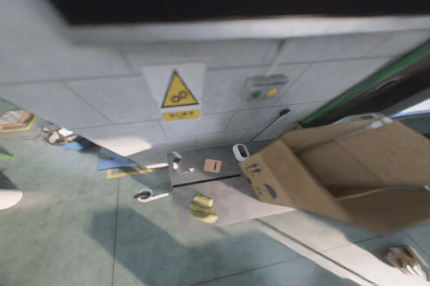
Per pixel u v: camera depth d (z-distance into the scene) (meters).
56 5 0.149
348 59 0.351
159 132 0.575
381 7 0.208
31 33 0.195
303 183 0.277
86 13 0.159
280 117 0.641
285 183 0.347
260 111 0.547
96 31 0.177
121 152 0.732
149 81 0.308
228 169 0.620
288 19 0.203
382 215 0.238
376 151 0.382
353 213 0.263
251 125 0.675
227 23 0.194
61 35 0.175
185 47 0.251
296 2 0.184
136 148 0.712
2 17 0.175
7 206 1.133
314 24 0.216
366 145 0.399
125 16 0.168
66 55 0.230
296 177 0.292
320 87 0.454
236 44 0.262
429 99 0.437
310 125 0.698
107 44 0.194
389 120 0.499
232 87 0.379
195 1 0.165
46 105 0.328
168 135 0.621
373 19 0.225
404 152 0.337
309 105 0.570
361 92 0.480
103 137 0.534
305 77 0.391
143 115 0.436
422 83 0.504
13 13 0.173
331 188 0.513
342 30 0.234
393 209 0.252
